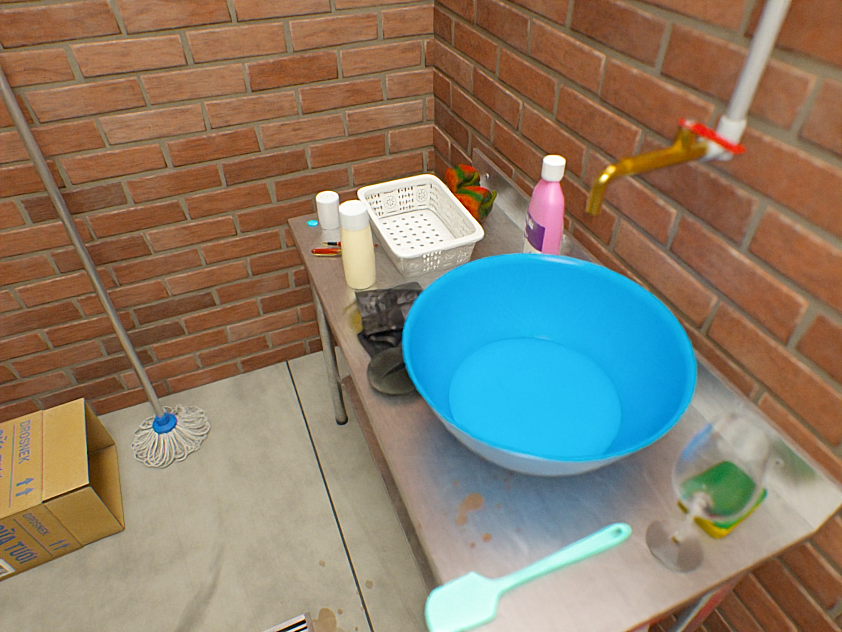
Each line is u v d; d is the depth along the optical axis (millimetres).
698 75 706
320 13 1272
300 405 1766
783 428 731
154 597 1336
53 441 1395
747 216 696
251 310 1713
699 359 819
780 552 698
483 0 1137
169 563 1396
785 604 810
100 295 1359
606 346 907
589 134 937
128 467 1600
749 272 714
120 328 1424
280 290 1713
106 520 1403
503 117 1189
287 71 1320
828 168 588
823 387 662
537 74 1033
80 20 1106
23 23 1074
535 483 758
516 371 905
